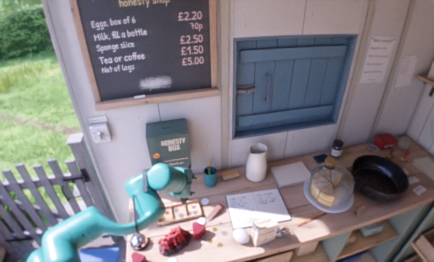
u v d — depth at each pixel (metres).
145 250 1.072
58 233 0.568
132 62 1.041
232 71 1.182
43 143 3.828
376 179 1.386
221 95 1.230
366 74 1.367
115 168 1.332
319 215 1.205
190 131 1.313
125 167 1.344
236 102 1.335
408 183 1.233
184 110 1.238
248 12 1.047
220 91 1.226
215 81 1.171
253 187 1.383
